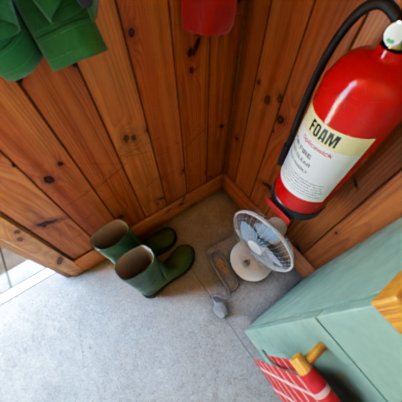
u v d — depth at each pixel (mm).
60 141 573
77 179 683
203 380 862
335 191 525
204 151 965
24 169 566
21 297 1003
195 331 943
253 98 754
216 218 1199
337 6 439
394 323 175
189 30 489
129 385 853
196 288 1027
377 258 348
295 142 499
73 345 916
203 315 973
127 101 599
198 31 481
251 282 1041
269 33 587
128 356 898
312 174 484
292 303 583
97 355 899
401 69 323
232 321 962
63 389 846
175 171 945
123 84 561
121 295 1011
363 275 321
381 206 572
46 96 482
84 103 539
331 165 444
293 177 532
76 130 574
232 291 1021
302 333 395
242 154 977
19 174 568
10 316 966
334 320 286
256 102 752
